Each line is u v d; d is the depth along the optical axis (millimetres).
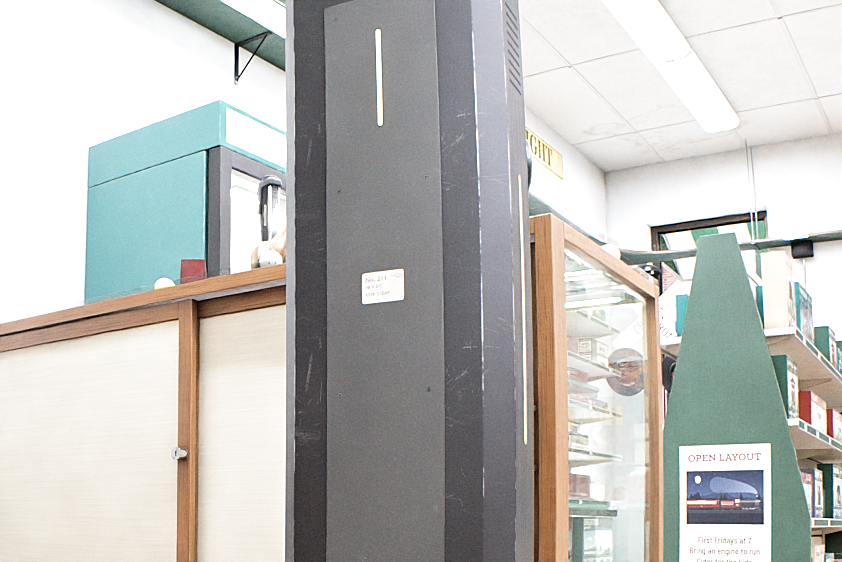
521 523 953
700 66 5211
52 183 3129
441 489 951
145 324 1961
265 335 1790
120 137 3132
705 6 4617
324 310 1028
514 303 942
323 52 1033
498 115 942
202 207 2884
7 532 2255
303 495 1037
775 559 2954
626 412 7078
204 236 2881
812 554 3315
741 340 3034
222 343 1859
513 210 949
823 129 6014
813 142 6157
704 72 5280
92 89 3258
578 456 6015
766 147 6375
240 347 1829
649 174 6952
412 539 966
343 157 1015
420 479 963
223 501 1849
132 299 1973
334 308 1019
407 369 973
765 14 4624
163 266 2986
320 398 1028
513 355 939
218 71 3758
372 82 998
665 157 6781
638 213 7013
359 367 1002
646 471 1791
